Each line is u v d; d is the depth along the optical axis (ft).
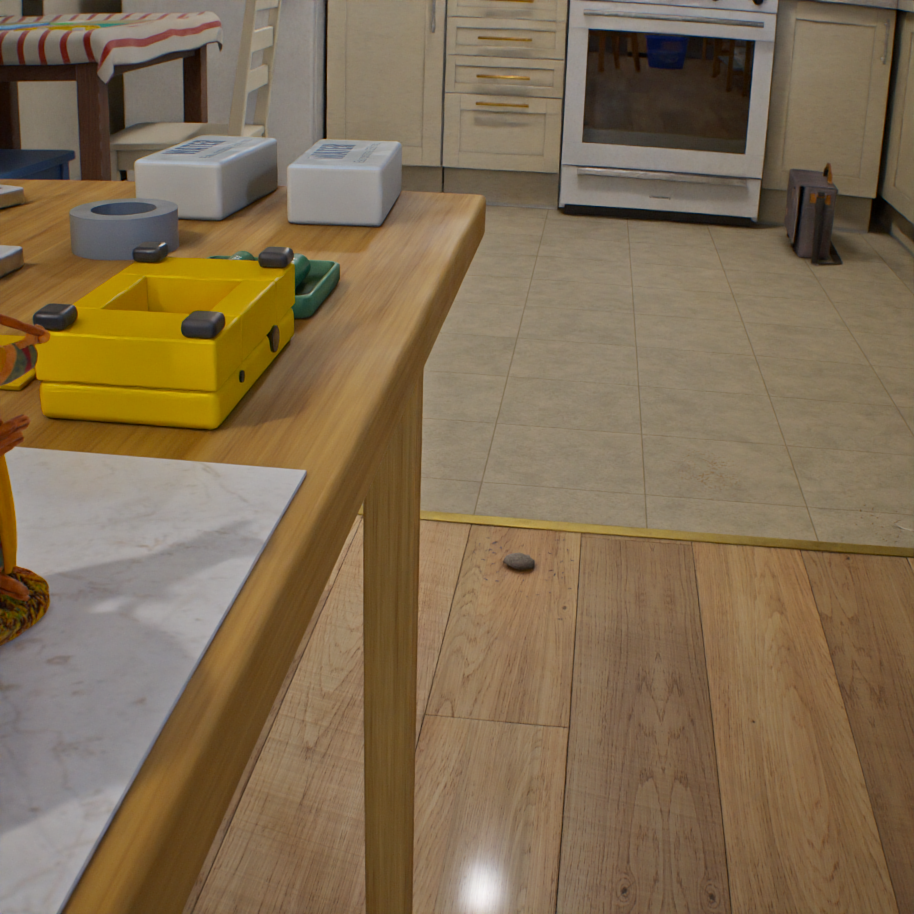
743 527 7.028
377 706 3.323
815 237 13.216
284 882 4.220
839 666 5.652
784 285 12.304
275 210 2.731
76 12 14.735
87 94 9.335
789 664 5.664
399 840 3.501
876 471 7.862
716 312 11.234
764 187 14.773
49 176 9.674
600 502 7.289
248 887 4.185
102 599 1.096
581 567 6.523
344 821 4.550
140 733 0.911
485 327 10.504
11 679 0.968
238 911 4.070
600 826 4.566
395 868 3.546
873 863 4.357
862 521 7.146
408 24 14.552
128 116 14.814
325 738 5.040
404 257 2.345
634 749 5.031
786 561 6.645
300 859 4.339
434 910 4.121
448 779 4.815
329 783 4.762
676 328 10.695
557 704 5.327
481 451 7.956
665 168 14.560
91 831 0.803
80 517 1.250
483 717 5.222
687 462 7.898
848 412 8.884
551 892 4.221
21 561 1.156
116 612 1.076
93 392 1.490
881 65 14.002
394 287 2.139
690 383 9.343
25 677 0.972
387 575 3.159
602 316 10.949
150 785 0.863
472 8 14.363
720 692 5.438
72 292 2.068
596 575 6.445
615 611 6.099
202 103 11.905
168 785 0.864
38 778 0.852
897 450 8.219
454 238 2.511
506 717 5.226
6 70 9.391
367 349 1.811
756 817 4.620
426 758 4.939
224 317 1.476
